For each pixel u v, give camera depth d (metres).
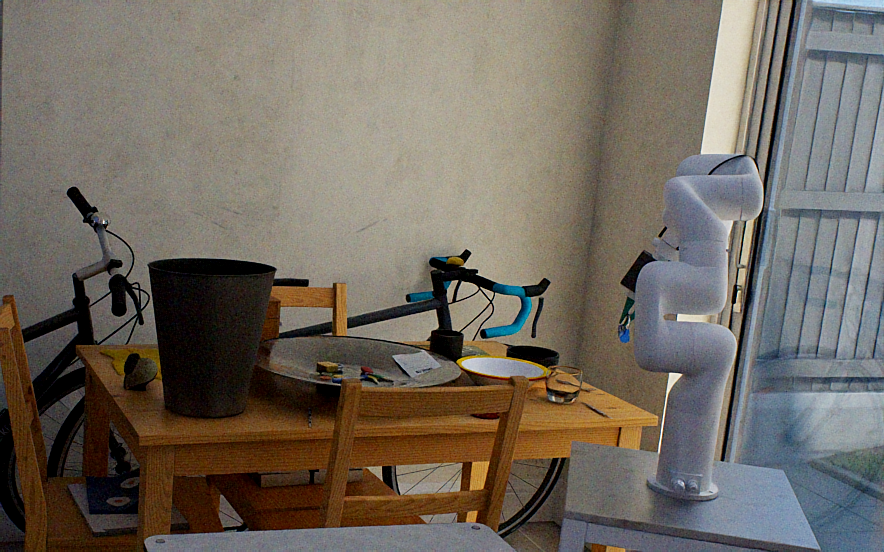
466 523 1.538
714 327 2.116
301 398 2.582
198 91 3.425
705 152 3.297
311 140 3.544
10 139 3.319
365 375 2.675
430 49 3.578
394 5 3.520
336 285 3.164
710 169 2.283
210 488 3.081
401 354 2.810
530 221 3.790
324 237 3.621
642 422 2.627
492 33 3.618
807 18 3.110
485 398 2.236
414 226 3.691
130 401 2.469
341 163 3.584
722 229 2.136
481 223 3.747
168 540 1.415
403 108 3.597
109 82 3.354
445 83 3.614
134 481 2.757
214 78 3.429
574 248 3.852
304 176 3.563
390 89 3.573
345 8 3.483
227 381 2.377
